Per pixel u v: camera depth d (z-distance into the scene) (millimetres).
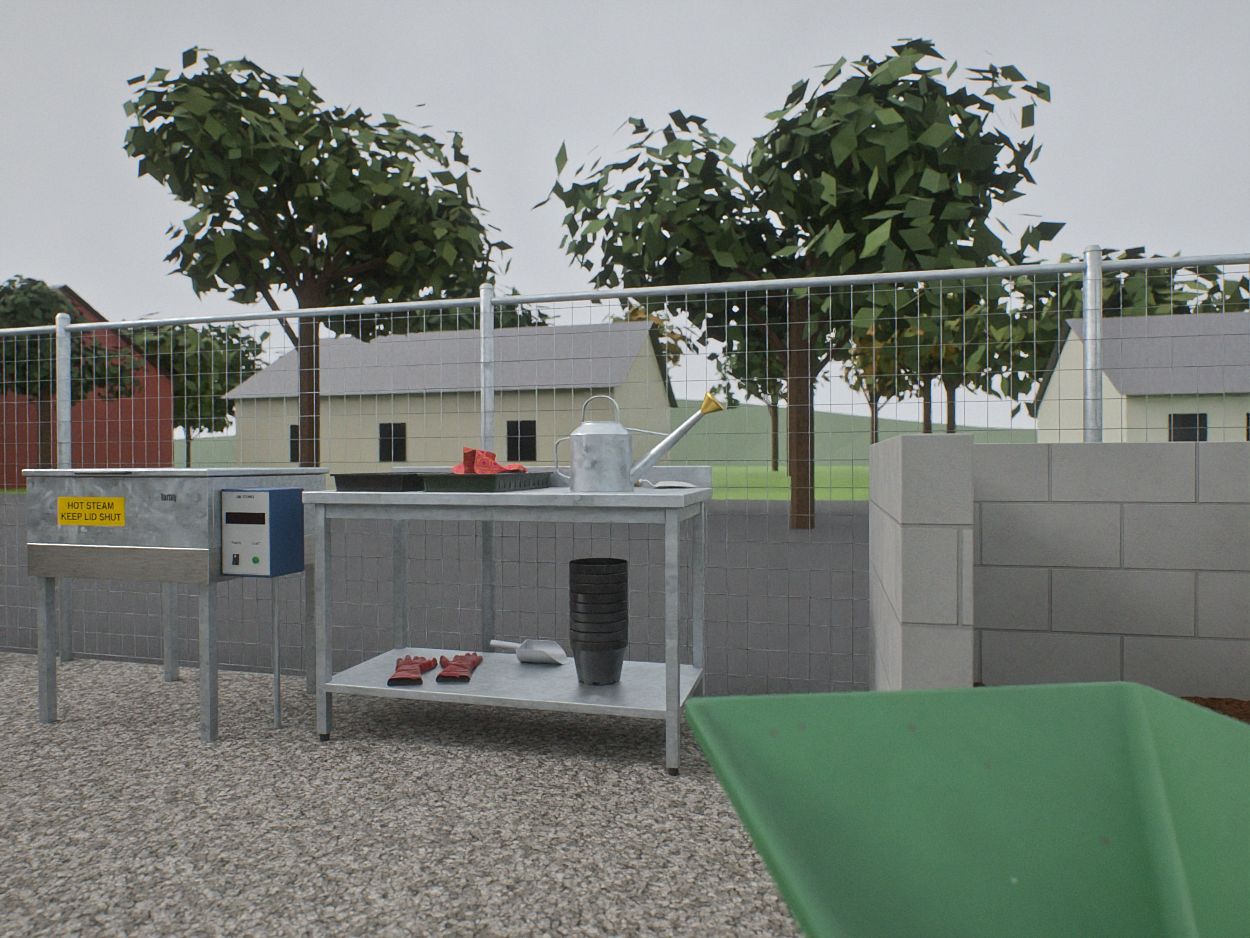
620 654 2629
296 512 2751
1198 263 2541
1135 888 906
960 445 1571
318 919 1608
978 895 891
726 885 1737
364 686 2608
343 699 3124
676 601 2340
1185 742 992
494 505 2452
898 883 896
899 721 1054
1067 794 989
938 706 1075
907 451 1597
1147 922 878
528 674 2751
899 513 1622
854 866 907
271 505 2626
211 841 1942
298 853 1884
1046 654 2441
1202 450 2330
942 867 912
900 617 1605
